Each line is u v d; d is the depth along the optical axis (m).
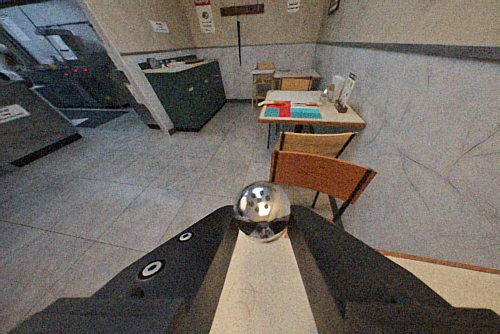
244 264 0.304
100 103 3.196
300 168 0.554
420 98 0.497
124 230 1.092
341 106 0.879
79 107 3.504
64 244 1.033
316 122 0.821
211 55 2.668
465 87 0.375
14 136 1.689
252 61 2.626
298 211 0.090
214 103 2.608
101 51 2.956
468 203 0.352
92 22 1.249
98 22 1.242
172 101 1.902
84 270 0.905
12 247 1.033
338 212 0.599
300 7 2.018
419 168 0.481
